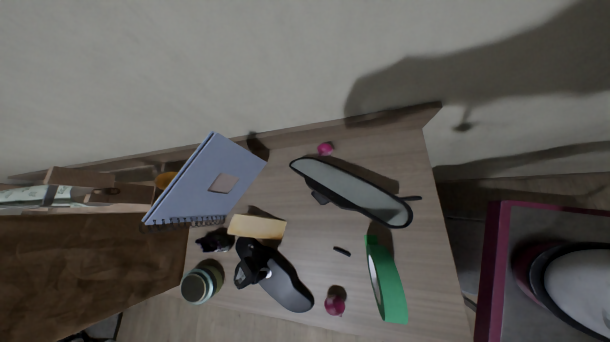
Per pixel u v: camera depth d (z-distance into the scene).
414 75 0.205
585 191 0.834
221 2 0.131
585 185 0.839
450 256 0.256
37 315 0.213
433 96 0.244
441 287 0.250
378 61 0.185
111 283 0.281
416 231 0.278
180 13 0.138
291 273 0.309
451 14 0.141
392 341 0.252
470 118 0.306
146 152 0.457
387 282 0.179
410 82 0.217
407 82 0.217
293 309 0.292
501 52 0.176
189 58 0.179
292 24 0.147
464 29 0.153
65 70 0.193
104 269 0.275
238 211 0.397
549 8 0.138
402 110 0.267
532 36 0.160
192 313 1.336
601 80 0.217
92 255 0.263
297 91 0.231
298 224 0.343
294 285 0.299
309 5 0.134
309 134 0.334
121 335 1.499
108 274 0.278
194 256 0.404
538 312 0.239
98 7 0.134
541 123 0.327
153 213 0.244
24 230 0.210
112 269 0.284
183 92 0.231
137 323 1.478
